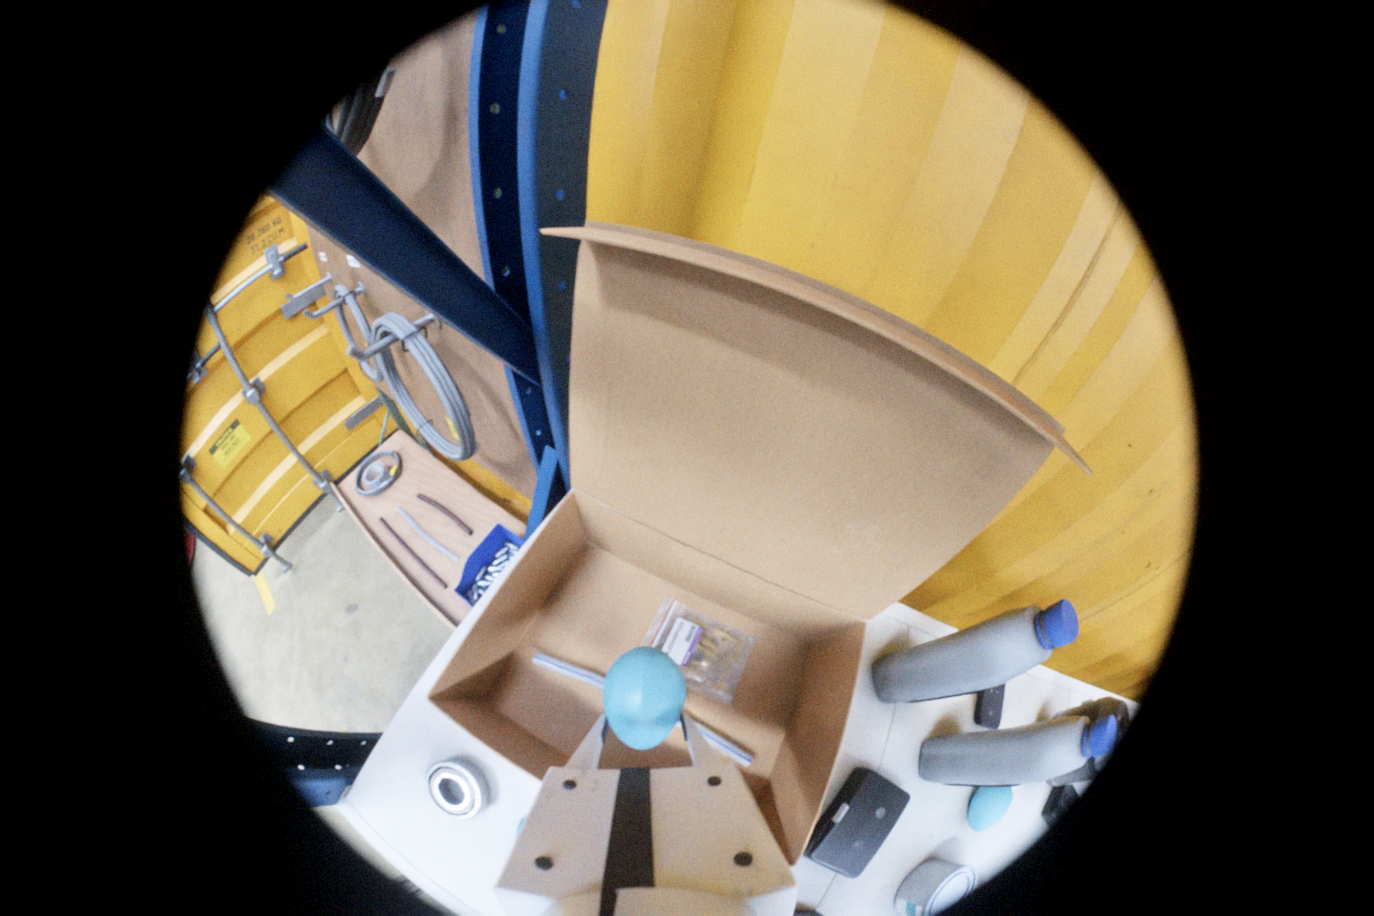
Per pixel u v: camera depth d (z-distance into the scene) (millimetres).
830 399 163
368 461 993
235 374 452
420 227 132
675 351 179
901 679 271
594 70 122
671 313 166
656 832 73
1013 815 164
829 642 300
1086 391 198
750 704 290
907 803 199
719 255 141
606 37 146
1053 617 149
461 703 200
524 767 156
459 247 286
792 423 179
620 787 96
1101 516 225
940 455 153
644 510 272
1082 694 274
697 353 175
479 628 213
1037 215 130
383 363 438
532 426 414
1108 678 339
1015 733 160
